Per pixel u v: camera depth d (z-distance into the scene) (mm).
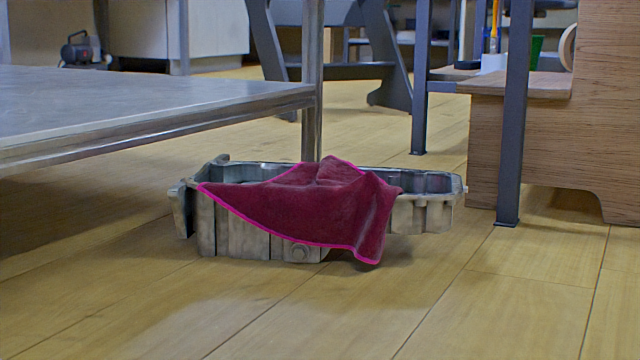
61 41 4157
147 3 4316
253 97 1382
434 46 5198
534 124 1429
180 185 1156
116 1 4401
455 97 3487
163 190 1618
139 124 1105
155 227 1344
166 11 3878
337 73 2844
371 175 1109
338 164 1290
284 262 1168
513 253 1228
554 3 3878
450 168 1891
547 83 1467
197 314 964
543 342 897
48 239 1265
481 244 1277
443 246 1261
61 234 1294
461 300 1023
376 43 3016
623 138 1369
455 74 2025
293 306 996
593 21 1351
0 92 1355
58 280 1077
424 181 1268
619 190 1390
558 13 4706
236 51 4857
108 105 1197
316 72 1599
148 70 4740
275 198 1126
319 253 1158
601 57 1358
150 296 1022
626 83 1349
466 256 1211
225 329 920
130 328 919
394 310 988
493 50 2239
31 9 3935
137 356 845
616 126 1370
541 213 1477
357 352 865
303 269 1138
